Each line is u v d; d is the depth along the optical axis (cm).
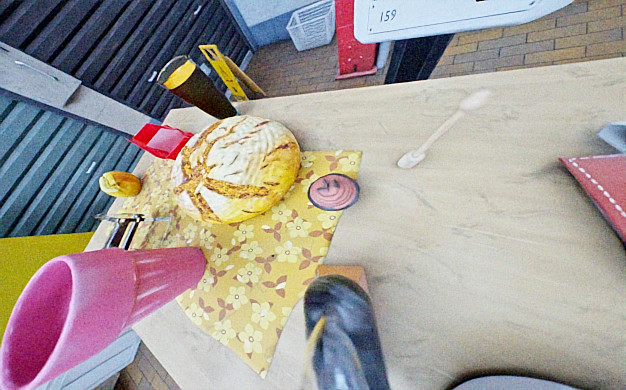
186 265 19.9
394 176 17.5
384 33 27.2
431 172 16.3
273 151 17.6
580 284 10.9
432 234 14.7
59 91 82.1
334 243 17.6
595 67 14.2
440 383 11.7
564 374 10.0
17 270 64.9
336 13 88.0
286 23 163.2
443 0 21.1
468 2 20.5
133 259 15.5
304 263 17.9
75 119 93.8
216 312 20.0
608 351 9.7
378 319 14.2
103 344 12.2
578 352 10.1
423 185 16.2
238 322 18.6
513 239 12.7
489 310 12.0
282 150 17.9
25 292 14.5
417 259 14.5
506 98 15.9
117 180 32.6
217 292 20.9
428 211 15.3
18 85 72.6
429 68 46.2
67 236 81.9
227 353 18.0
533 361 10.6
